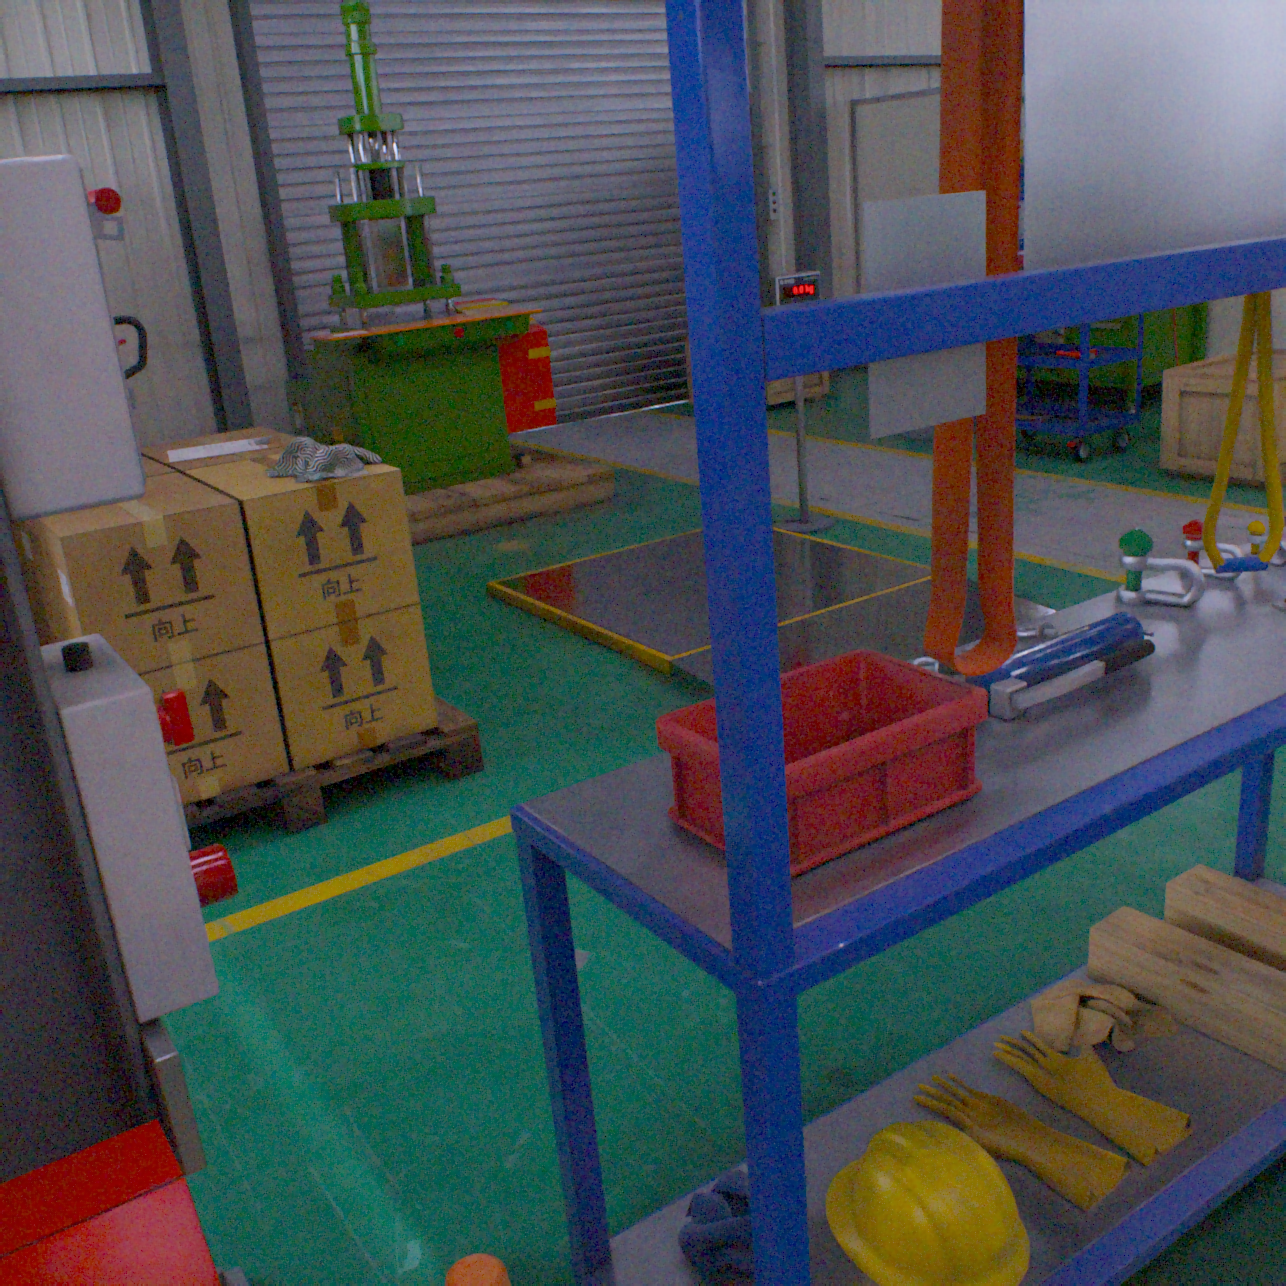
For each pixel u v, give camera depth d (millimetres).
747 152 887
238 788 3146
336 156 7547
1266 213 1309
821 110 9205
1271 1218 1798
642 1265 1638
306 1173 2052
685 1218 1708
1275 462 1520
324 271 7663
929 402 1098
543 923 1459
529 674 4162
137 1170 1207
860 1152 1798
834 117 9642
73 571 2809
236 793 3119
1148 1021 2009
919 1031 2270
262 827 3259
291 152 7396
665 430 8209
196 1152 1345
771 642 1004
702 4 841
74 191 1145
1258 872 2376
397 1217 1945
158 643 2949
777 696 1021
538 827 1393
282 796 3169
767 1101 1129
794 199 9549
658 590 4749
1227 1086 1858
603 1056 2277
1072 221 1147
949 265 1074
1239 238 1293
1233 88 1234
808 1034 2289
